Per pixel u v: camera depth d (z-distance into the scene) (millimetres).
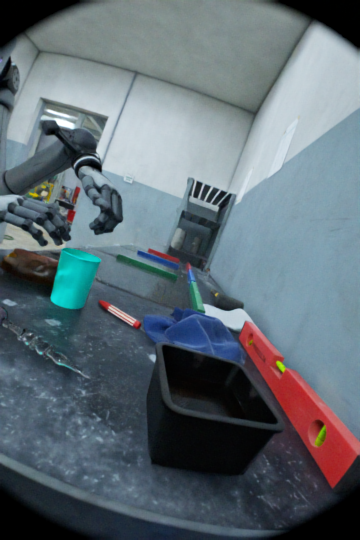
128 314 530
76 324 399
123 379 305
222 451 197
